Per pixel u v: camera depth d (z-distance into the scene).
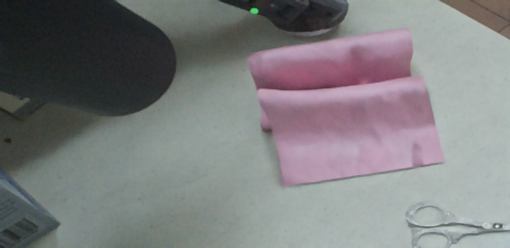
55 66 0.325
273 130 0.551
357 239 0.518
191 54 0.610
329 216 0.528
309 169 0.546
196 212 0.531
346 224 0.524
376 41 0.544
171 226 0.526
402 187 0.540
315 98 0.527
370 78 0.574
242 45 0.614
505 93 0.583
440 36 0.616
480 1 1.637
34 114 0.580
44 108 0.583
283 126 0.548
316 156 0.552
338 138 0.556
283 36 0.618
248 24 0.626
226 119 0.574
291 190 0.540
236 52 0.610
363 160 0.550
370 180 0.543
